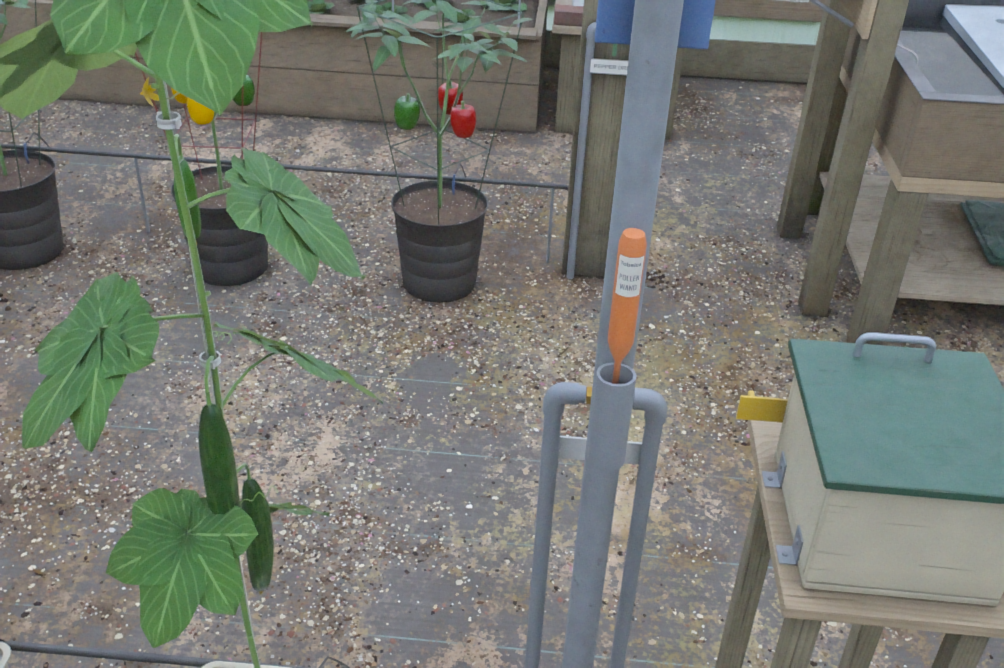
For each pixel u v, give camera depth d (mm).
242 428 2807
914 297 3166
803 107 3578
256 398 2915
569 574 2419
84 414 1202
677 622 2314
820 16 4900
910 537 1205
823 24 3390
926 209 3622
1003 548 1202
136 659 1940
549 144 4401
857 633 1672
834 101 3697
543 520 1546
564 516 2573
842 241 3209
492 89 4402
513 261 3589
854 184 3100
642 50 1054
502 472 2701
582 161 3262
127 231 3662
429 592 2359
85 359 1233
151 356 1176
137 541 1415
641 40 1051
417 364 3075
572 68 4342
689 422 2896
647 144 1108
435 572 2409
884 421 1244
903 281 3214
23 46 1128
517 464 2728
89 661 2177
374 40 4327
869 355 1357
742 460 2772
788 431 1398
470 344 3169
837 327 3319
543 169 4199
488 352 3138
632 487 2672
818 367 1331
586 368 3089
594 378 1309
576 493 2640
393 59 4366
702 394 3004
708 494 2661
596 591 1501
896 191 2895
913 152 2820
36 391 1279
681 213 3926
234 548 1387
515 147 4364
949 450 1204
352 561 2428
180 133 4355
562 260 3500
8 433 2760
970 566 1222
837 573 1247
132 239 3618
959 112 2748
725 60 5050
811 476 1263
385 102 4476
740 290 3484
